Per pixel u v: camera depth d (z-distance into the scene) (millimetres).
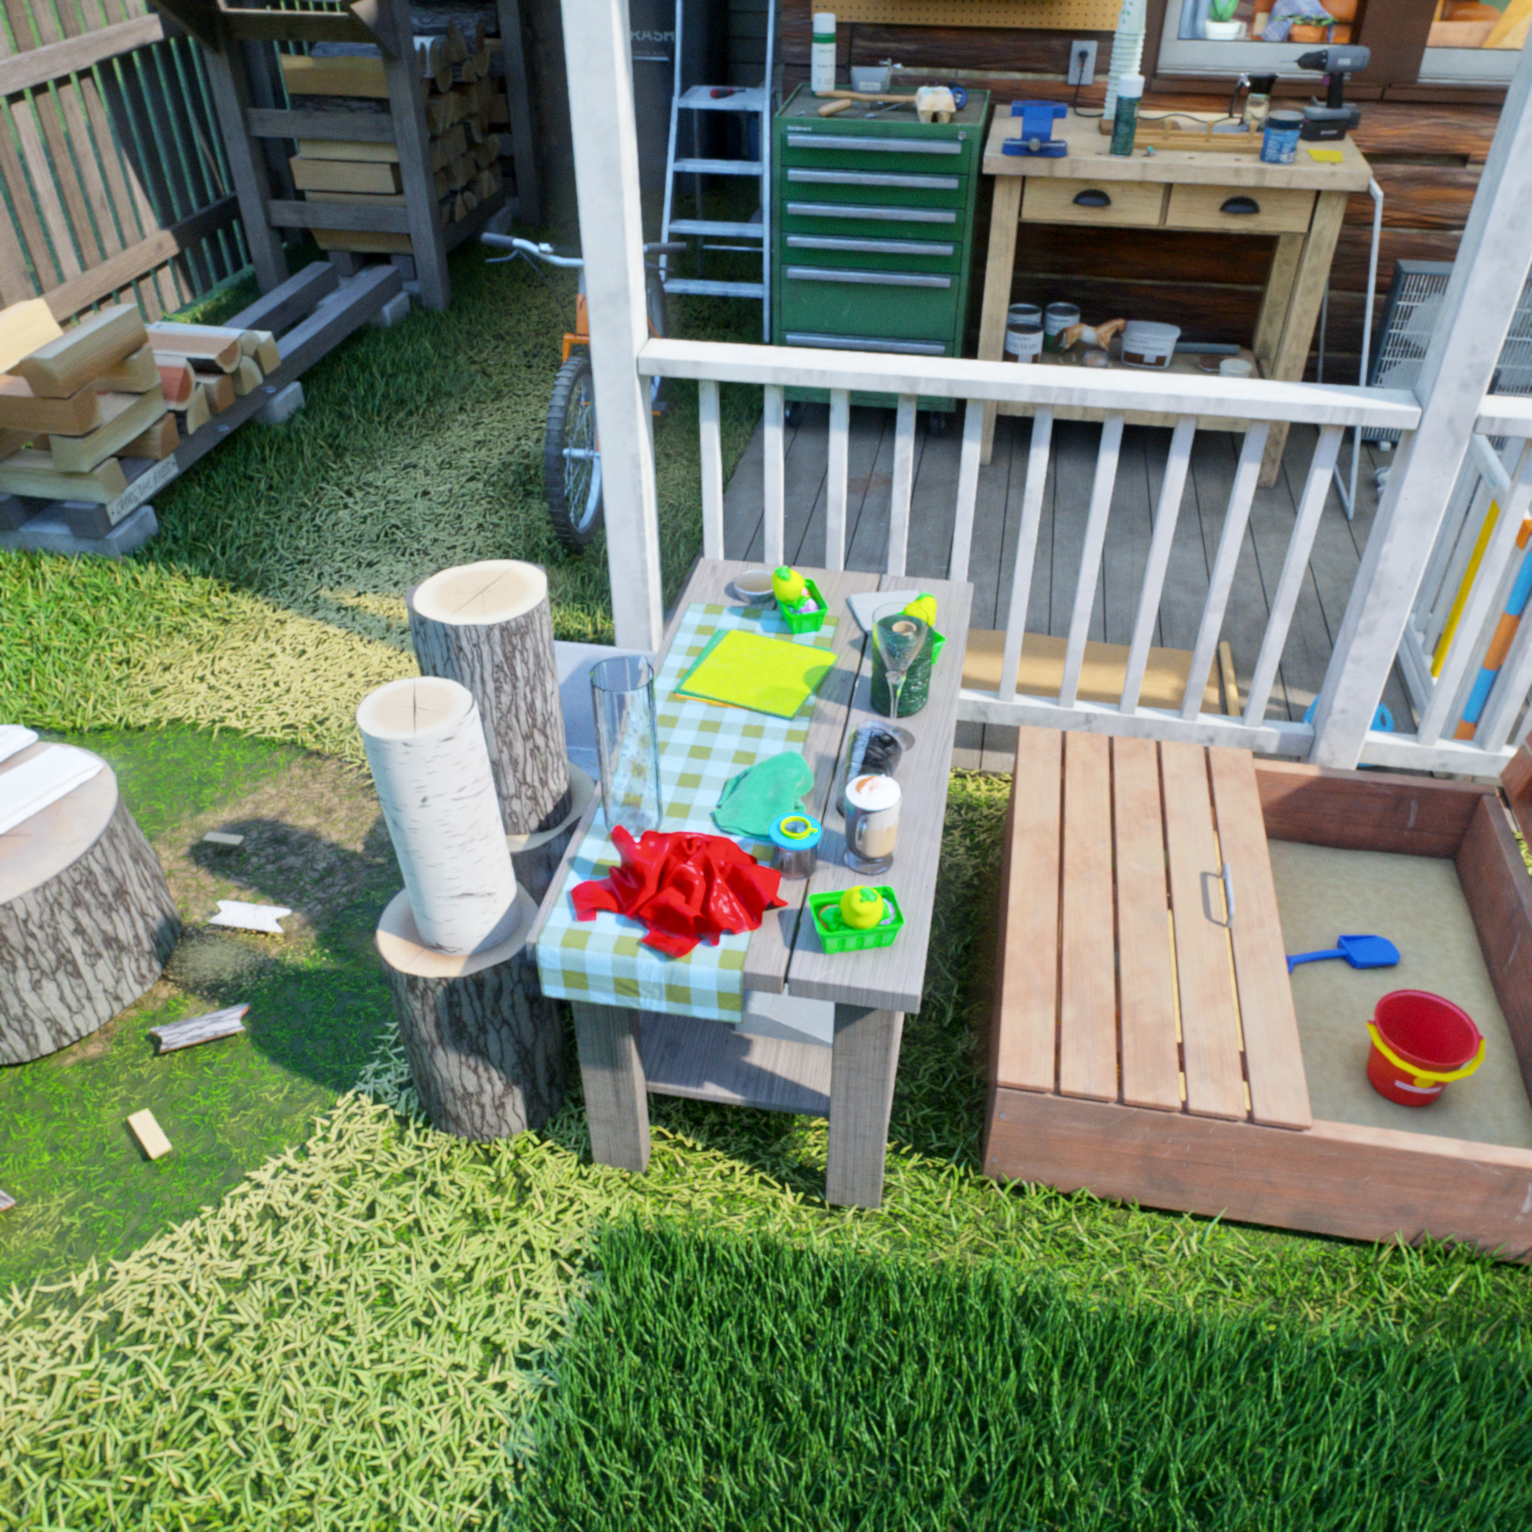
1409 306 3959
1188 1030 2019
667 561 3595
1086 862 2318
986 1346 1885
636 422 2586
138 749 3041
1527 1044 2186
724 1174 2146
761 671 2219
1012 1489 1732
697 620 2360
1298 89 3822
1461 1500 1647
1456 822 2552
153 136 4859
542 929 1751
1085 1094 1930
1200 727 2802
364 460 4155
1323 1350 1912
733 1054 2085
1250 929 2189
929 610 2209
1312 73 3893
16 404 3384
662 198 6536
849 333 4051
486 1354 1908
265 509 3878
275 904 2639
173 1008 2425
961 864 2730
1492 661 2662
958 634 2325
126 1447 1774
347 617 3491
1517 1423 1702
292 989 2461
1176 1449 1717
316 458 4252
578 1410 1801
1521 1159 1860
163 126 4908
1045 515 3870
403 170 4866
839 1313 1902
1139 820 2407
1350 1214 1984
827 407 4486
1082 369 2442
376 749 1707
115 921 2313
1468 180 3932
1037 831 2383
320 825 2829
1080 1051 1987
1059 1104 1953
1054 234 4234
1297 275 3670
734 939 1738
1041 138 3449
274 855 2754
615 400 2566
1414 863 2593
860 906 1645
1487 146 3870
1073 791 2473
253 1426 1828
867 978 1685
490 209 5876
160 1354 1870
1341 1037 2246
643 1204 2102
